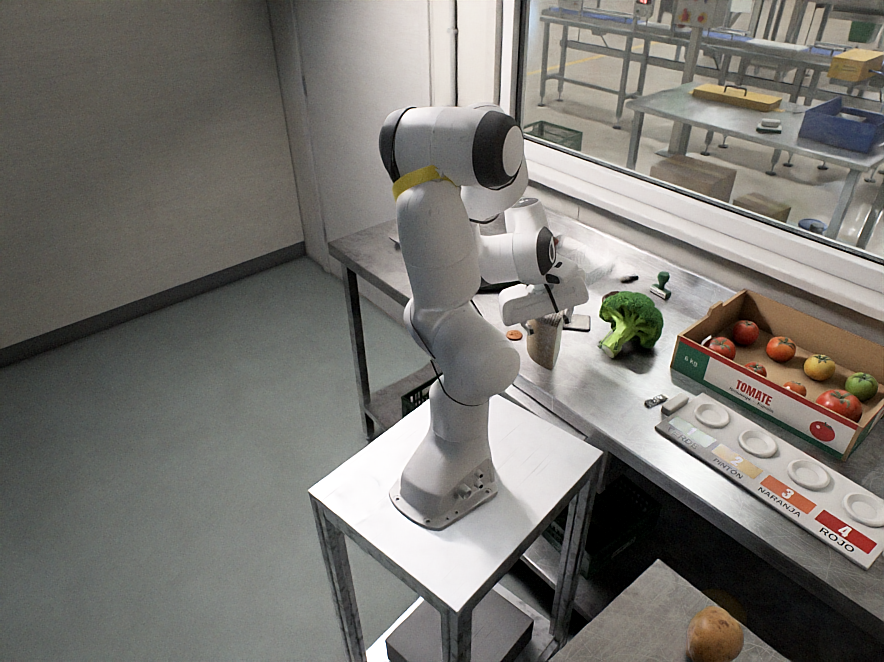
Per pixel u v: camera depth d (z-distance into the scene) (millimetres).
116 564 2101
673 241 1732
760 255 1540
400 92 2447
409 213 865
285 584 2032
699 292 1714
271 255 3659
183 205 3192
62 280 2979
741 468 1214
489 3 1912
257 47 3068
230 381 2867
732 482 1198
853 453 1250
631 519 1966
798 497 1155
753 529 1111
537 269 1216
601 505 2013
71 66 2615
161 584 2038
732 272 1630
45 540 2183
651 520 1877
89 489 2366
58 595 2011
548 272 1310
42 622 1938
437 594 1053
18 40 2465
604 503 2019
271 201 3502
